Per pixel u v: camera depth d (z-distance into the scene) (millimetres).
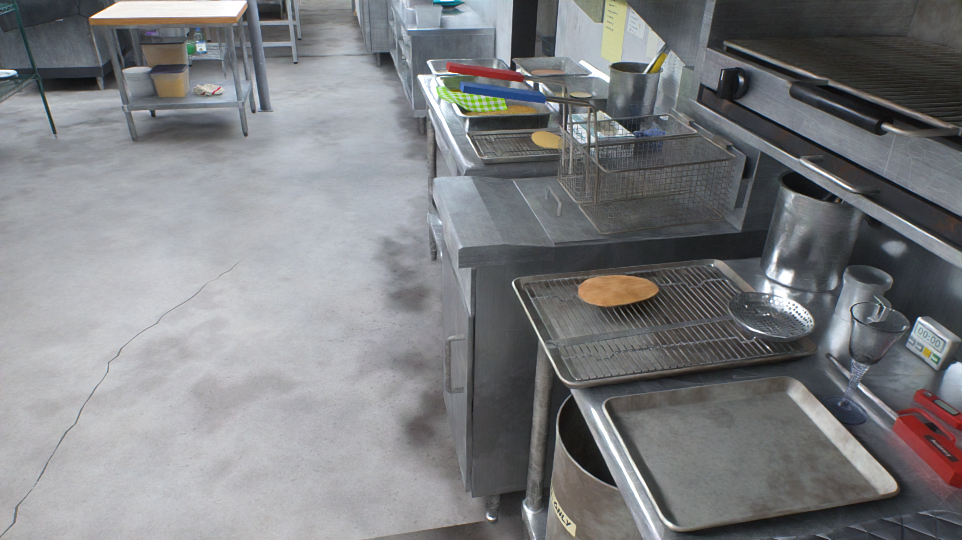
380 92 5886
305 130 4914
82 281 2978
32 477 1986
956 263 708
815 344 1100
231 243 3323
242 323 2711
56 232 3396
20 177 4027
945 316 1228
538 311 1181
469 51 4585
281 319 2742
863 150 823
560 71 2780
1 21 5273
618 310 1223
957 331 1205
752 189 1437
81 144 4562
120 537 1808
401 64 5687
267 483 1982
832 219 1213
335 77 6334
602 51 2733
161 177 4066
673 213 1535
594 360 1059
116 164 4244
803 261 1269
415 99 4679
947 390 1040
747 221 1477
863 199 830
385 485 1983
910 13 1201
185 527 1840
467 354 1514
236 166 4250
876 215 811
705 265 1342
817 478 875
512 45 4167
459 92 2298
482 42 4572
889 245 1343
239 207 3702
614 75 2097
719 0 1119
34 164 4219
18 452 2073
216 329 2671
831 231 1225
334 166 4280
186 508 1897
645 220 1527
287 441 2135
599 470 1610
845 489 860
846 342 1149
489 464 1705
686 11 1918
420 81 2719
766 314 1170
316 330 2677
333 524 1858
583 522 1294
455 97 2251
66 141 4611
